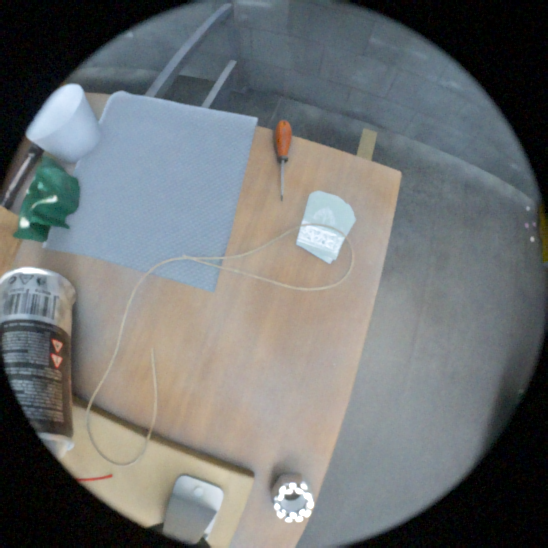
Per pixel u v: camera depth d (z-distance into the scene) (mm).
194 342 323
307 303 339
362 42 1013
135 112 400
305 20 993
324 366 321
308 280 346
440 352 1165
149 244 346
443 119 1233
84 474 258
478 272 1265
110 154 382
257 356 322
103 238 350
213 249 351
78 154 365
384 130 1452
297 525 274
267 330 330
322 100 1418
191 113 400
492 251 1297
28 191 343
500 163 1308
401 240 1290
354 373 320
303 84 1354
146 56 1412
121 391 306
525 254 1304
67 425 199
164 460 271
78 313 326
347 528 965
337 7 875
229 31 1102
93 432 273
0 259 309
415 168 1397
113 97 403
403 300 1218
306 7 922
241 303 336
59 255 344
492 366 1152
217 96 1226
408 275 1248
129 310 330
